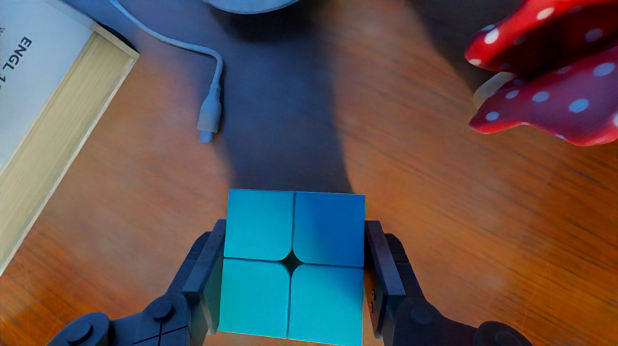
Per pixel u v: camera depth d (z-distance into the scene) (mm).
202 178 152
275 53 155
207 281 80
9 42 141
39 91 135
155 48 166
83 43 135
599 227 124
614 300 120
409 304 72
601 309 120
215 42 161
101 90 160
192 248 98
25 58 138
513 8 141
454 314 127
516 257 127
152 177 156
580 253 123
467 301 127
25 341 154
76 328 65
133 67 167
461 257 130
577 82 63
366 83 146
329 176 143
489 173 133
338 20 153
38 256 159
